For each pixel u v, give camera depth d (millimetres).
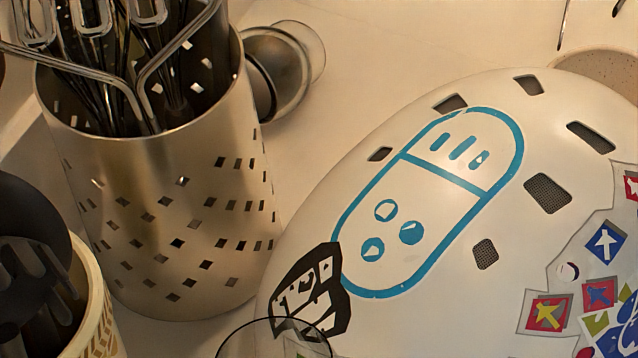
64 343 1092
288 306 996
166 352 1145
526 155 989
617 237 995
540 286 975
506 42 1321
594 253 987
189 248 1102
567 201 989
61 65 932
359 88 1290
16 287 885
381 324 967
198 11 1097
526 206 977
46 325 936
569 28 1331
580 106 1022
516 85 1031
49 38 841
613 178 1001
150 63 956
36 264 817
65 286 863
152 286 1175
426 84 1294
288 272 1002
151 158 1034
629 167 1011
